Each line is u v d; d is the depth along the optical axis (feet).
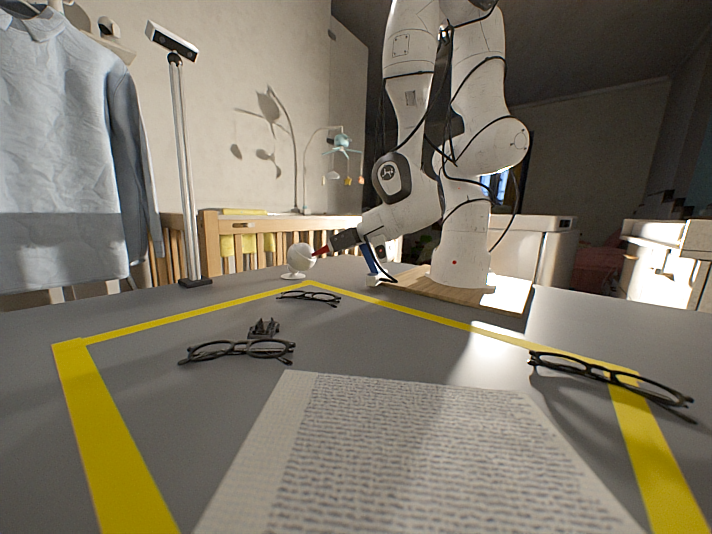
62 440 0.676
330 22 6.217
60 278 2.576
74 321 1.357
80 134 2.517
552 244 4.563
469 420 0.783
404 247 18.693
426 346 1.217
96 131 2.569
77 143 2.519
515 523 0.523
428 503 0.554
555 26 7.745
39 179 2.384
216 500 0.547
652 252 3.369
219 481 0.587
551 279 4.691
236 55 4.673
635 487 0.603
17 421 0.729
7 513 0.514
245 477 0.596
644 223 3.884
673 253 2.439
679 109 8.918
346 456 0.655
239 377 0.950
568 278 5.319
